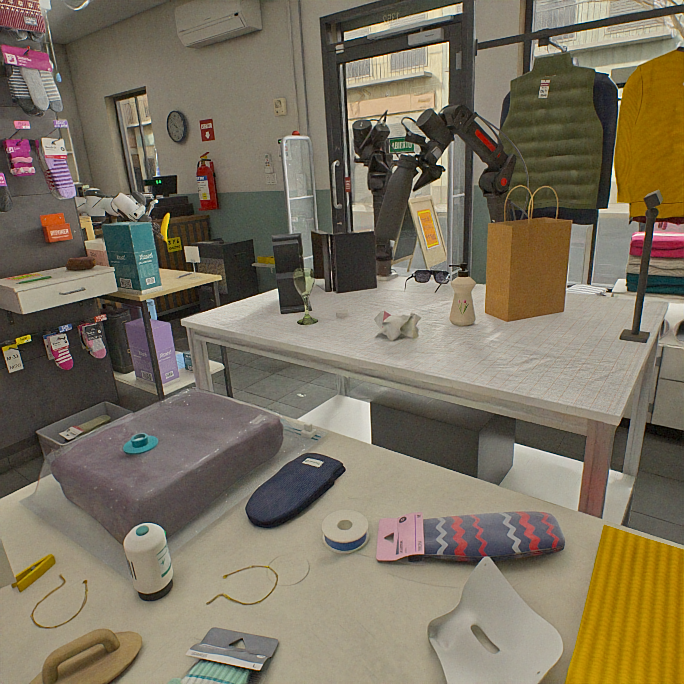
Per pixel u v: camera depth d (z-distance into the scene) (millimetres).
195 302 4816
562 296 1464
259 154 4199
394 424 1614
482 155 1542
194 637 616
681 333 2232
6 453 2350
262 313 1661
